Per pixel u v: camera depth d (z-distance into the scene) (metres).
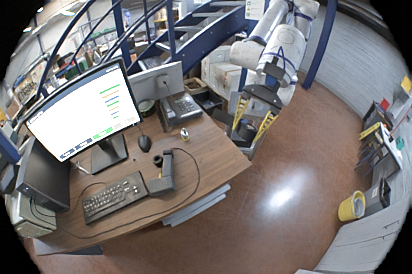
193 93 1.949
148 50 1.463
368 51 1.200
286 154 1.467
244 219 1.029
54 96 0.235
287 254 0.772
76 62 0.972
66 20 2.799
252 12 0.778
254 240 0.900
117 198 0.416
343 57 2.055
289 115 1.949
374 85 1.485
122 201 0.412
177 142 0.617
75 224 0.315
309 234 0.854
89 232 0.314
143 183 0.467
